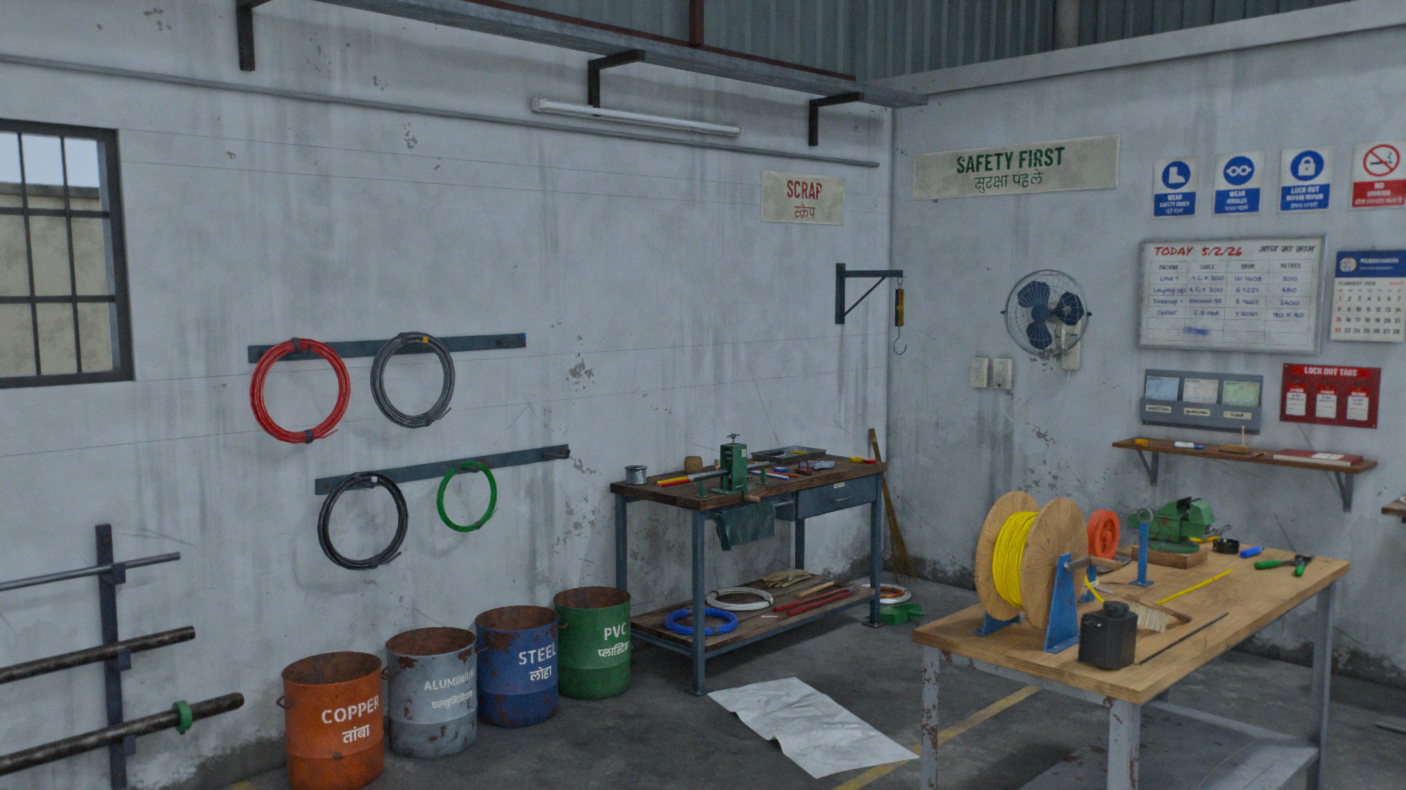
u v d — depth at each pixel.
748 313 5.622
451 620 4.499
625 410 5.079
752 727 4.359
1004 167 5.883
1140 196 5.391
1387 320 4.687
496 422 4.573
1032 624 2.715
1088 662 2.609
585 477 4.941
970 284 6.092
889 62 6.711
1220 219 5.140
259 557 3.906
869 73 6.582
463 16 3.963
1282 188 4.943
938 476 6.347
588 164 4.804
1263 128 4.980
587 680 4.632
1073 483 5.764
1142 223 5.395
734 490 4.764
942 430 6.301
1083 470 5.719
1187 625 2.920
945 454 6.300
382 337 4.171
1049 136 5.694
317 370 3.999
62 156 3.409
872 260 6.337
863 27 6.525
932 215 6.226
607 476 5.034
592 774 3.955
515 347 4.600
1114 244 5.501
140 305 3.558
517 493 4.681
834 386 6.183
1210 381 5.228
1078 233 5.628
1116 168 5.458
